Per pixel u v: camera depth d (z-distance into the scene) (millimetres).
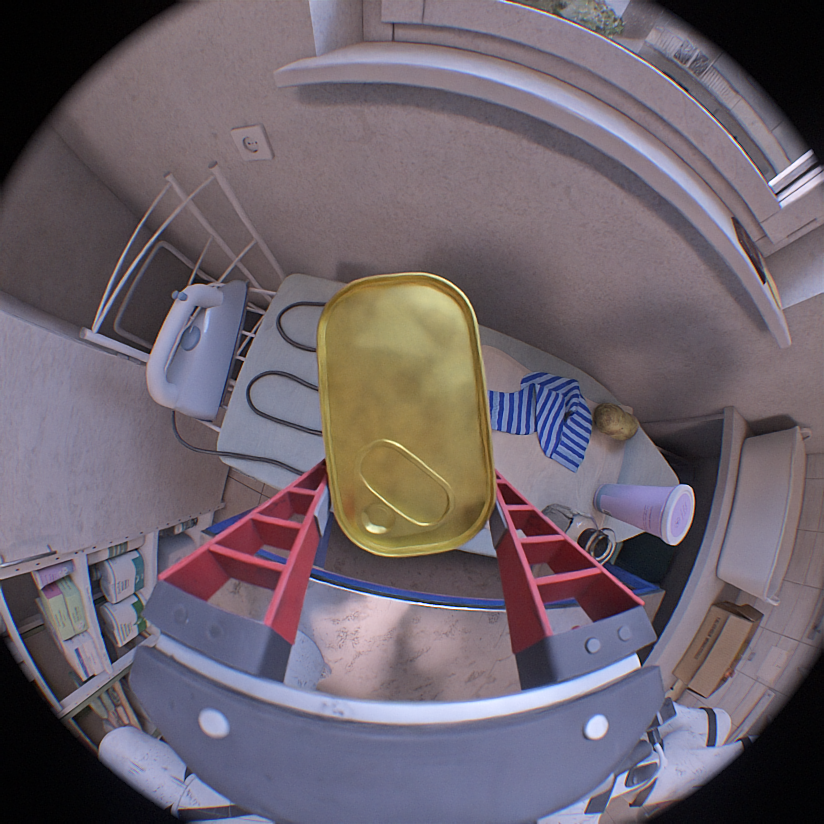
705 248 185
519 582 61
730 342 282
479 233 403
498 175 272
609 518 379
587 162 192
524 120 174
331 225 488
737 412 419
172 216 261
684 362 431
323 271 703
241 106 174
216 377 345
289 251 628
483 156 249
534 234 356
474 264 493
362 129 240
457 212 371
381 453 89
